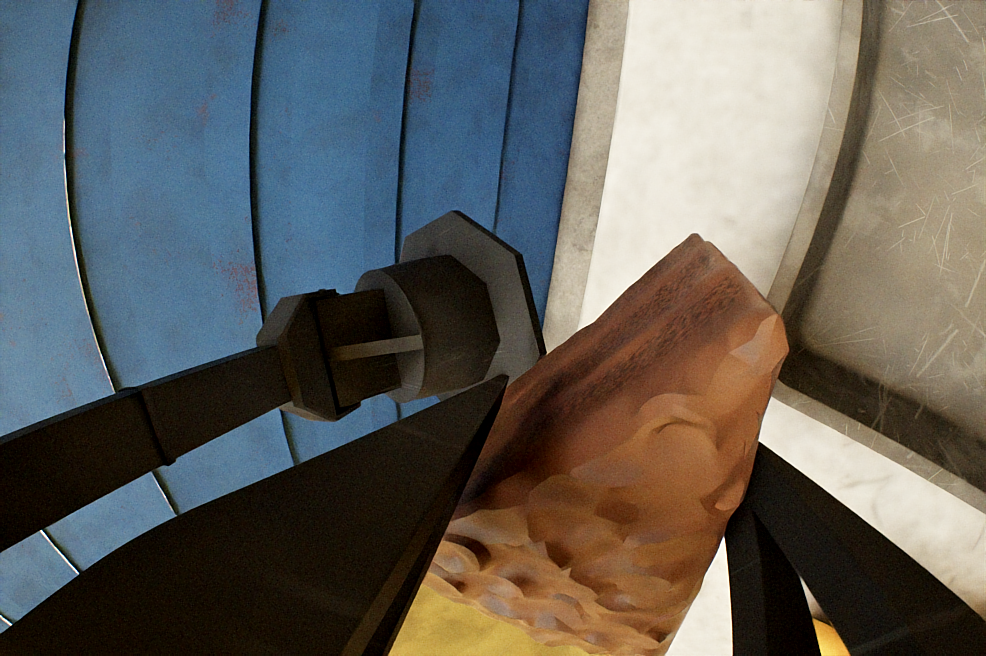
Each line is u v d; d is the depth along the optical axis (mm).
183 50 402
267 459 805
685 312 57
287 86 559
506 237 1136
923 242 120
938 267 117
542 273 1326
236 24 438
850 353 157
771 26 140
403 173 814
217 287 610
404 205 850
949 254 112
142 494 586
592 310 271
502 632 900
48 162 317
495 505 60
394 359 316
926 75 93
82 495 102
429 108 785
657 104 200
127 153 414
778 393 150
